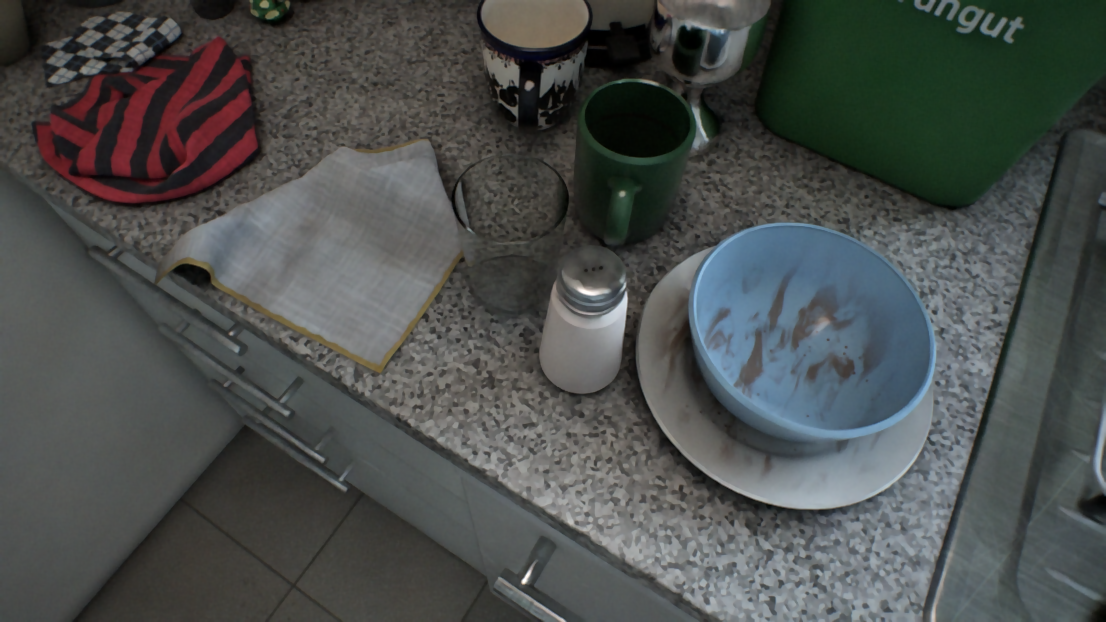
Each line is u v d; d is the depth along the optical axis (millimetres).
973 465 439
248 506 1324
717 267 446
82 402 1001
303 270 504
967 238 537
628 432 450
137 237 522
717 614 394
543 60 507
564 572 676
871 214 547
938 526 422
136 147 542
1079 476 443
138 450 1158
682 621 560
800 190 558
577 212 529
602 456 441
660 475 435
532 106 504
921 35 451
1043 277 515
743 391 448
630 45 583
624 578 541
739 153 577
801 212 546
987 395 468
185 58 625
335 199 522
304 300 494
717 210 546
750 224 539
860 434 373
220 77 587
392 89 609
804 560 410
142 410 1122
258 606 1233
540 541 603
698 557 410
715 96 612
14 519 988
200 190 539
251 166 560
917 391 389
